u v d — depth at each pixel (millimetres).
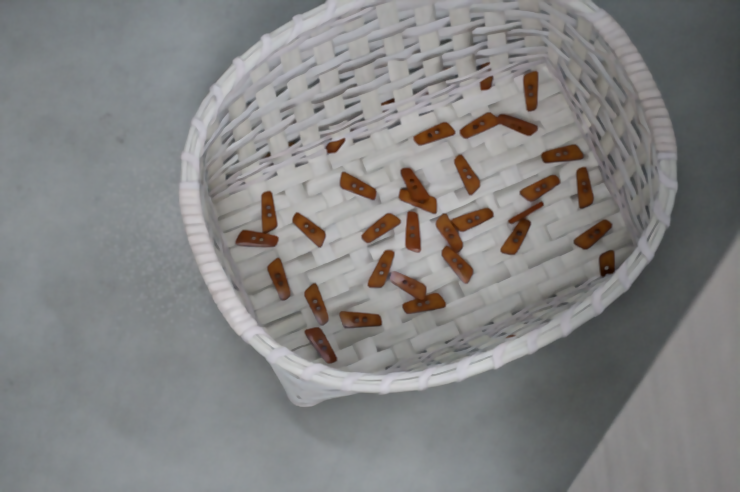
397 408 1841
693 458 711
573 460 1828
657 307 1867
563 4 1760
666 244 1884
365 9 1759
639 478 841
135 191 1896
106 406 1840
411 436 1834
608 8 1949
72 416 1837
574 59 1839
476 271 1872
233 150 1831
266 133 1840
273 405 1841
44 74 1928
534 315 1833
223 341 1857
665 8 1949
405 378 1650
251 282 1868
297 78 1797
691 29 1943
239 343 1857
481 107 1915
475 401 1843
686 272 1877
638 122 1763
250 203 1892
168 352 1854
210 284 1671
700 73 1931
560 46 1853
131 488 1820
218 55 1934
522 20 1833
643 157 1786
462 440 1833
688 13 1948
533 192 1886
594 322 1863
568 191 1892
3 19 1944
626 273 1671
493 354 1653
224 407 1840
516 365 1852
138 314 1864
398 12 1785
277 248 1879
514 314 1865
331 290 1868
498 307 1862
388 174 1898
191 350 1855
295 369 1652
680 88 1926
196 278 1874
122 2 1949
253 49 1727
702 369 674
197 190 1694
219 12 1946
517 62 1908
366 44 1801
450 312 1861
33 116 1916
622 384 1847
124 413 1838
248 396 1843
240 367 1851
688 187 1899
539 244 1879
